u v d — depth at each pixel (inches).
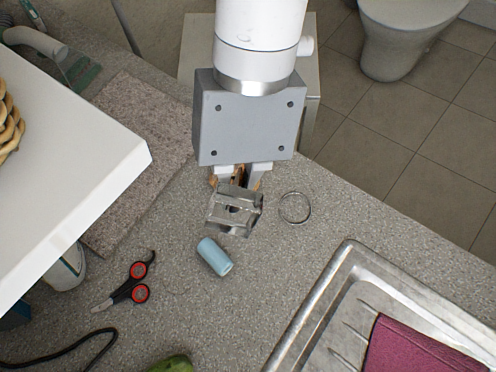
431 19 66.13
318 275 30.70
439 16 66.31
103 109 38.53
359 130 78.47
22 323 30.25
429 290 29.80
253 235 32.35
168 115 37.82
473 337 28.47
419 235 31.78
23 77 10.36
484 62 84.25
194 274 31.18
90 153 9.22
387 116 79.61
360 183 73.29
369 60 80.75
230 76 15.58
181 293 30.59
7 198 8.81
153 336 29.37
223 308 29.95
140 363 28.67
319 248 31.62
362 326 29.17
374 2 68.59
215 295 30.39
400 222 32.31
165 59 74.62
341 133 78.37
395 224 32.25
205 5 76.22
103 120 9.63
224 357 28.52
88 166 9.06
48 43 38.99
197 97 17.06
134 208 33.57
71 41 43.38
